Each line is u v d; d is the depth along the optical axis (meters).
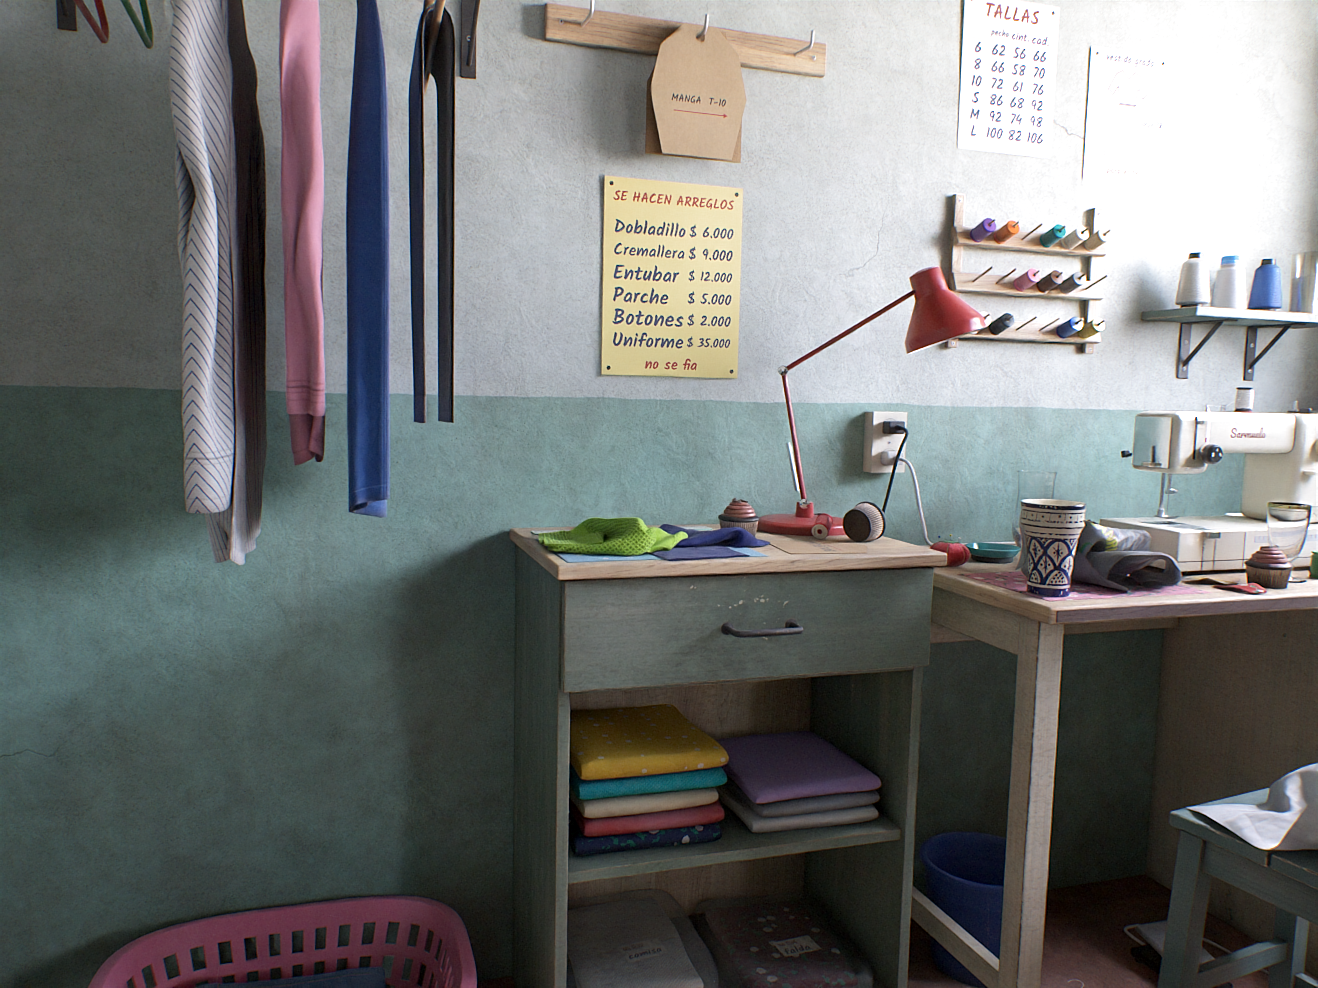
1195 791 2.058
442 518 1.637
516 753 1.685
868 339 1.843
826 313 1.811
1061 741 2.083
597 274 1.673
